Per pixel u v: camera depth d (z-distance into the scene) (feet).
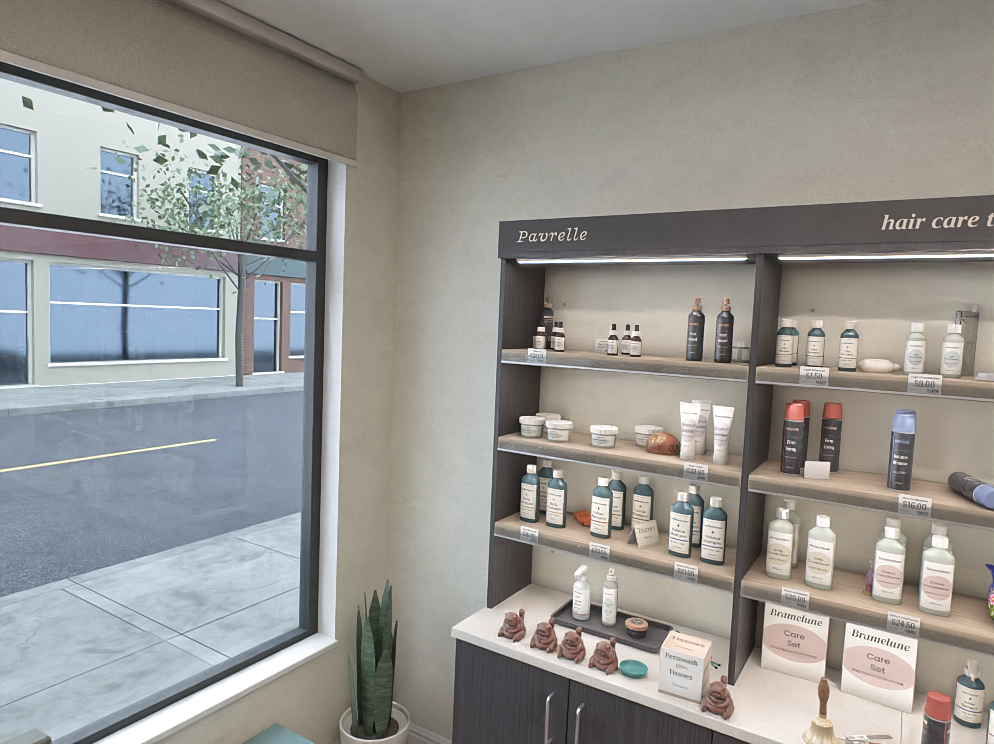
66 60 5.472
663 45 7.056
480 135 8.342
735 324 6.737
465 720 6.913
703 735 5.570
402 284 9.123
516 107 8.048
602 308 7.509
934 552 5.330
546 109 7.831
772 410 6.580
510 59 7.691
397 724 8.528
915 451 5.947
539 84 7.867
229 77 6.736
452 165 8.591
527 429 7.253
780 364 5.875
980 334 5.659
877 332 6.068
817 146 6.306
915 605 5.516
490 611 7.335
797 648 6.183
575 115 7.635
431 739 9.119
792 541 5.937
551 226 6.727
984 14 5.589
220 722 7.313
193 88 6.420
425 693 9.197
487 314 8.394
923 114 5.846
